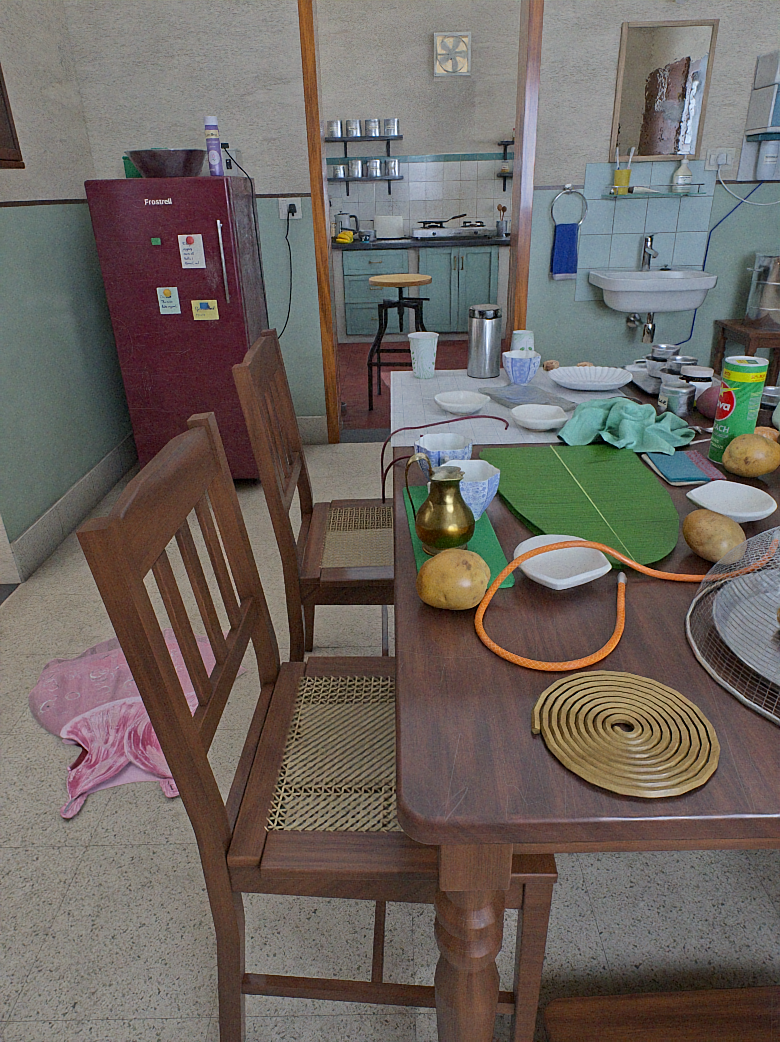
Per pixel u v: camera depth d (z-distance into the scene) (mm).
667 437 1290
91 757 1643
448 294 5901
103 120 3026
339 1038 1093
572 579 816
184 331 2792
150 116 3020
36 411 2551
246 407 1325
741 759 598
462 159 5958
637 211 3187
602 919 1258
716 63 2941
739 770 587
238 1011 1011
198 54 2922
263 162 3098
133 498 749
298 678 1178
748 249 3263
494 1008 739
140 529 755
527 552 852
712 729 621
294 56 2926
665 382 1497
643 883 1321
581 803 560
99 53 2919
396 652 752
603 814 550
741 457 1129
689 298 3000
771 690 677
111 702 1801
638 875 1336
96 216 2607
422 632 782
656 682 681
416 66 5667
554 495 1093
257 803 939
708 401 1416
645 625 782
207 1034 1103
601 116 3025
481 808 558
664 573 867
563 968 1181
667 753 596
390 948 1220
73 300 2869
